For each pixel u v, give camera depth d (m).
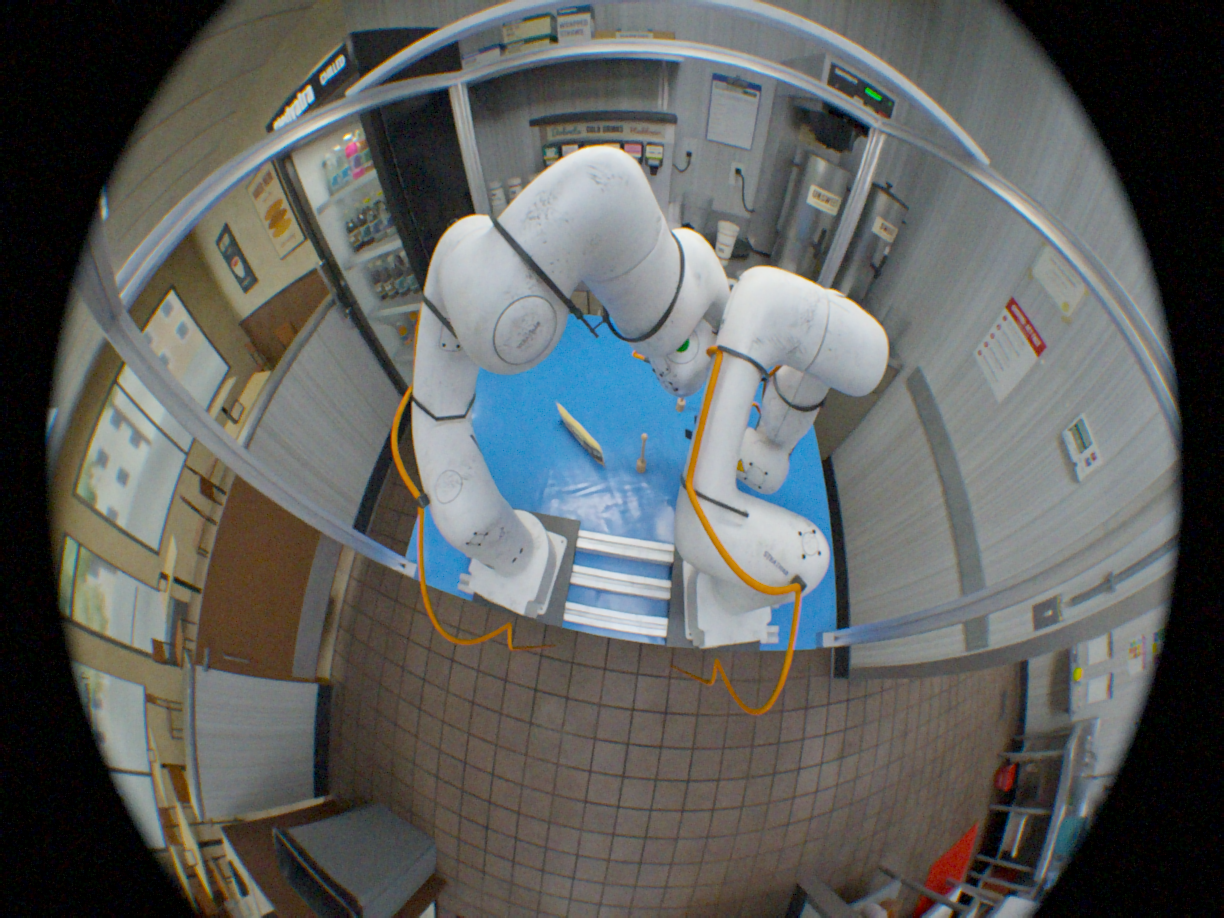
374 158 0.492
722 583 0.370
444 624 1.304
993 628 0.323
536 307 0.155
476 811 0.881
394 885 0.343
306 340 0.876
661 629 0.470
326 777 0.734
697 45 0.223
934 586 0.649
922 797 0.587
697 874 0.730
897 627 0.290
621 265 0.172
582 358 0.776
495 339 0.155
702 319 0.315
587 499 0.605
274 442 0.778
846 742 0.957
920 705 0.926
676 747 1.073
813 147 0.650
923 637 0.641
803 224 0.783
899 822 0.565
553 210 0.128
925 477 0.779
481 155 1.008
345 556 1.421
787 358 0.231
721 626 0.396
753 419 0.690
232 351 1.615
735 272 1.042
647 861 0.790
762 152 0.858
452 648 1.254
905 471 0.907
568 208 0.128
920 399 0.798
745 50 0.470
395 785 0.865
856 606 1.120
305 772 0.601
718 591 0.386
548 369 0.761
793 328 0.207
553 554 0.485
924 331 0.739
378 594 1.344
